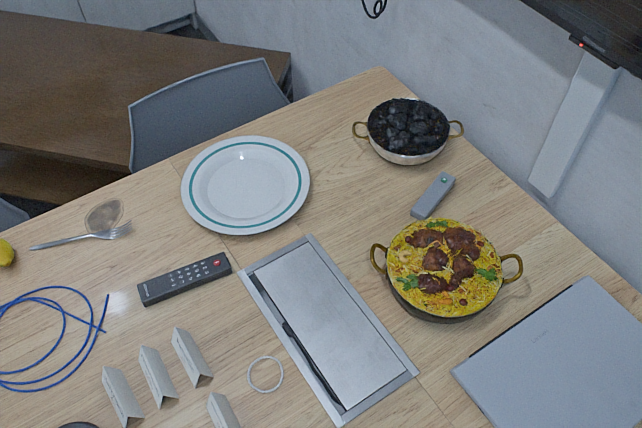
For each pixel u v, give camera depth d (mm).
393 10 1298
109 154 1594
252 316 958
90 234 1051
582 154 1008
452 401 868
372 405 863
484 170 1154
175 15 2556
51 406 868
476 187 1127
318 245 1043
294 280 999
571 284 991
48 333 942
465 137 1283
